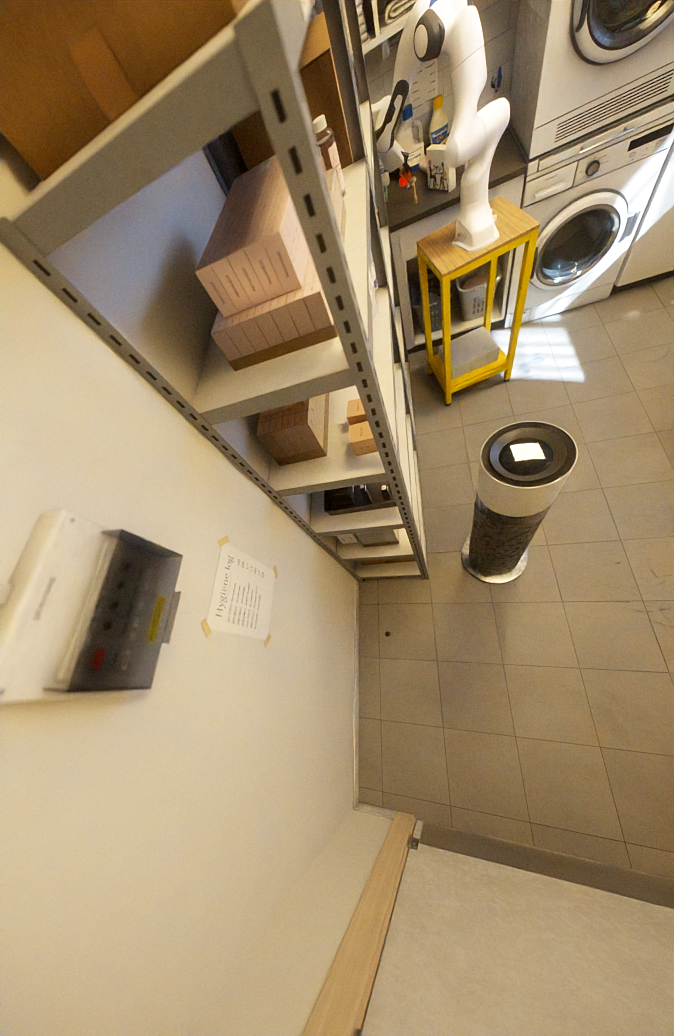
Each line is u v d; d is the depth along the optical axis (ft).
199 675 2.180
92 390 1.684
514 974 2.292
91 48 1.094
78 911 1.383
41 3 1.025
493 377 7.134
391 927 2.640
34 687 1.182
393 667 5.542
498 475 3.053
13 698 1.123
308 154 1.076
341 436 3.172
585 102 4.506
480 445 6.593
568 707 4.480
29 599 1.195
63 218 1.281
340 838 3.943
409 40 3.874
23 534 1.340
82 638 1.335
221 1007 1.945
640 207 5.462
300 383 1.966
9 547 1.292
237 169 3.456
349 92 2.605
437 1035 1.875
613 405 5.895
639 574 4.768
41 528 1.331
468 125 3.903
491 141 4.064
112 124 1.233
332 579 4.980
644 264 6.184
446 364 6.304
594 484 5.488
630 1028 1.981
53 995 1.274
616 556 4.964
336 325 1.610
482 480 3.282
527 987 2.202
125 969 1.538
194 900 1.951
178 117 1.024
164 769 1.851
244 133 3.080
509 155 5.342
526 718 4.604
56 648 1.260
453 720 4.920
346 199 2.716
